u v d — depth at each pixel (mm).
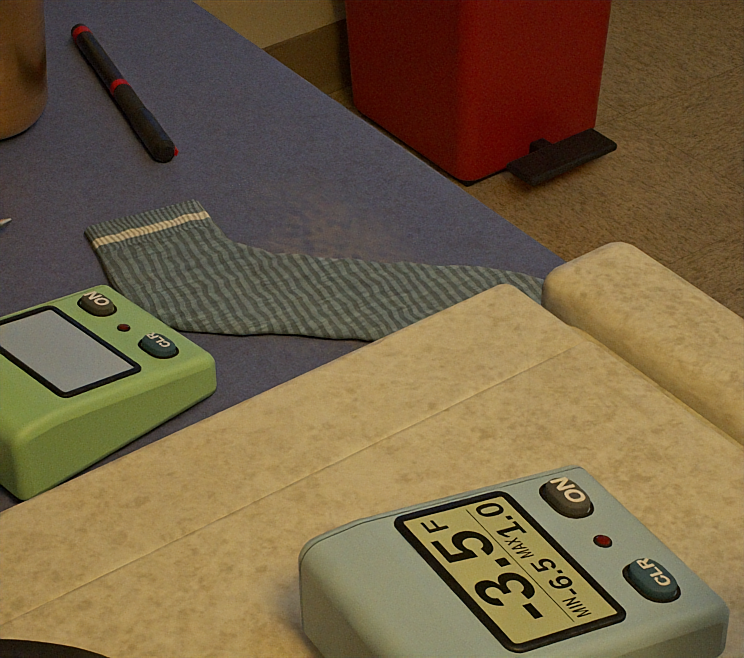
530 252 923
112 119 1027
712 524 627
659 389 704
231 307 885
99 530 631
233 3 2640
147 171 986
